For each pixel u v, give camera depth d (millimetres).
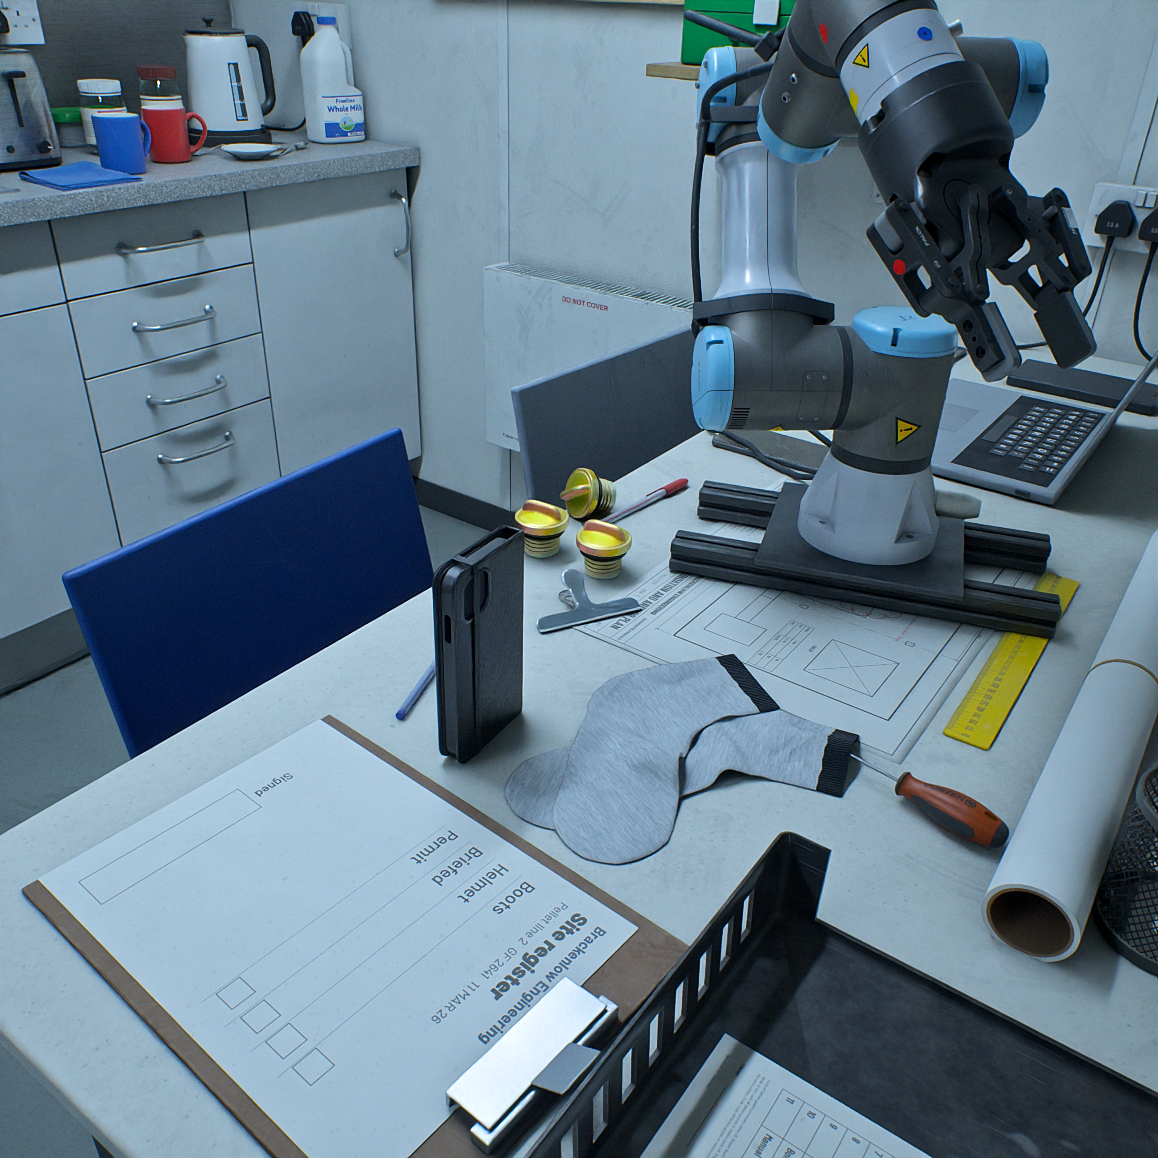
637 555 1006
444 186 2290
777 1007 558
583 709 789
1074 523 1098
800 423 876
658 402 1509
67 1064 520
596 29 1929
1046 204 595
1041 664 862
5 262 1680
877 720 788
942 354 848
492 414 2345
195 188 1870
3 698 1978
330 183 2161
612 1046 466
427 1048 529
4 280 1688
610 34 1917
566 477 1380
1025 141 1588
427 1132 490
